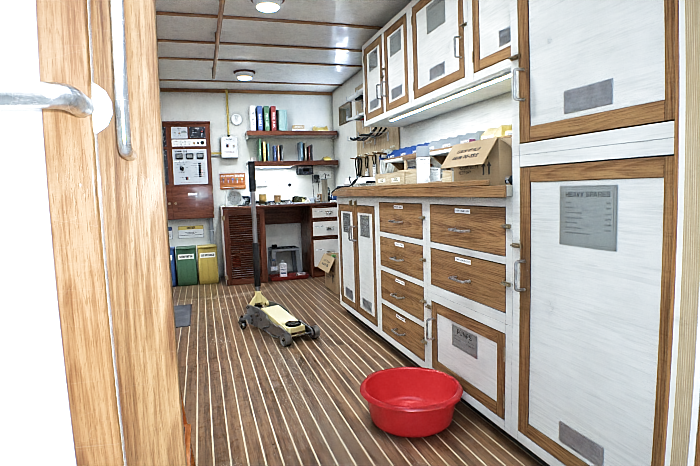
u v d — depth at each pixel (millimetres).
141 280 541
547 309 1340
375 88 3139
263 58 3821
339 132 5070
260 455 1574
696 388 837
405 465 1489
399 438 1657
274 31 3181
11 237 482
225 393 2083
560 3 1212
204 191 4808
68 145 482
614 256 1104
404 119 3092
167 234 549
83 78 482
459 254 1792
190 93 4807
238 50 3576
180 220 4875
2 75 468
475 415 1802
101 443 514
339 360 2455
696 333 834
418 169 2229
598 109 1121
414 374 1955
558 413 1315
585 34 1141
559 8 1217
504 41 1797
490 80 1982
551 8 1245
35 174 485
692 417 846
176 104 4774
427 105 2543
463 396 1815
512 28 1402
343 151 4971
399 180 2389
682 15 819
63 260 489
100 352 507
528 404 1441
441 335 1972
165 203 546
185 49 3488
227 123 4899
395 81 2820
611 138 1086
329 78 4600
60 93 419
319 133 5018
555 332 1313
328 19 2993
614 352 1117
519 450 1544
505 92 2274
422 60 2469
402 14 2656
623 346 1090
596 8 1102
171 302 554
